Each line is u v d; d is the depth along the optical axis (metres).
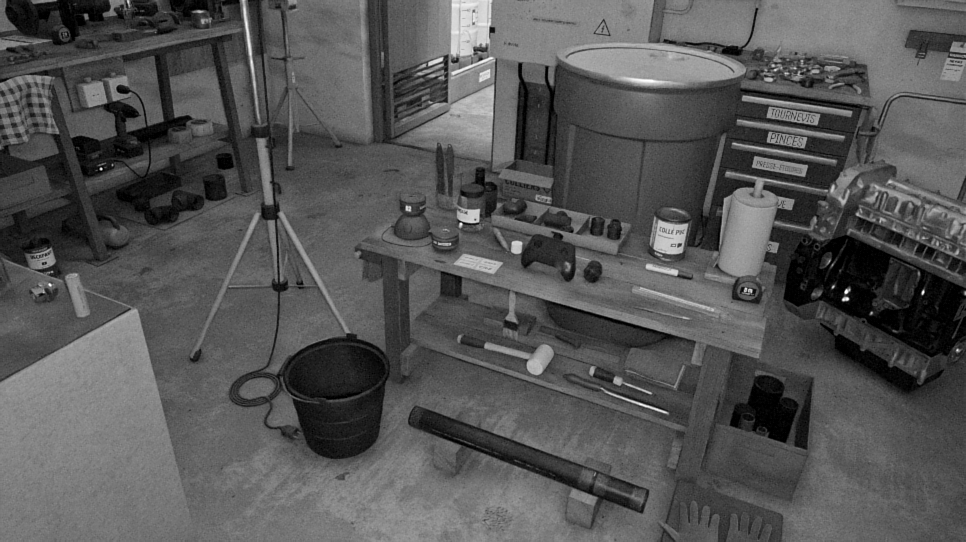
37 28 2.695
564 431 2.076
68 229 3.075
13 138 2.321
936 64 2.837
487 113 5.075
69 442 0.960
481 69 5.588
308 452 1.956
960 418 2.202
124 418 1.039
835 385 2.330
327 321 2.552
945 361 2.190
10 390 0.861
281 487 1.838
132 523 1.107
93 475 1.012
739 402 2.205
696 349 1.695
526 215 2.118
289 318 2.559
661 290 1.827
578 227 2.149
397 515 1.771
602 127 2.064
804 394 2.093
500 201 3.611
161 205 3.397
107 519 1.057
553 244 1.851
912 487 1.928
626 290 1.819
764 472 1.858
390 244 2.001
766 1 3.011
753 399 2.068
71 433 0.959
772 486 1.866
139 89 3.587
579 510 1.740
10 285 1.031
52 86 2.560
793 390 2.103
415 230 2.025
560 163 2.301
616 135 2.052
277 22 4.225
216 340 2.418
